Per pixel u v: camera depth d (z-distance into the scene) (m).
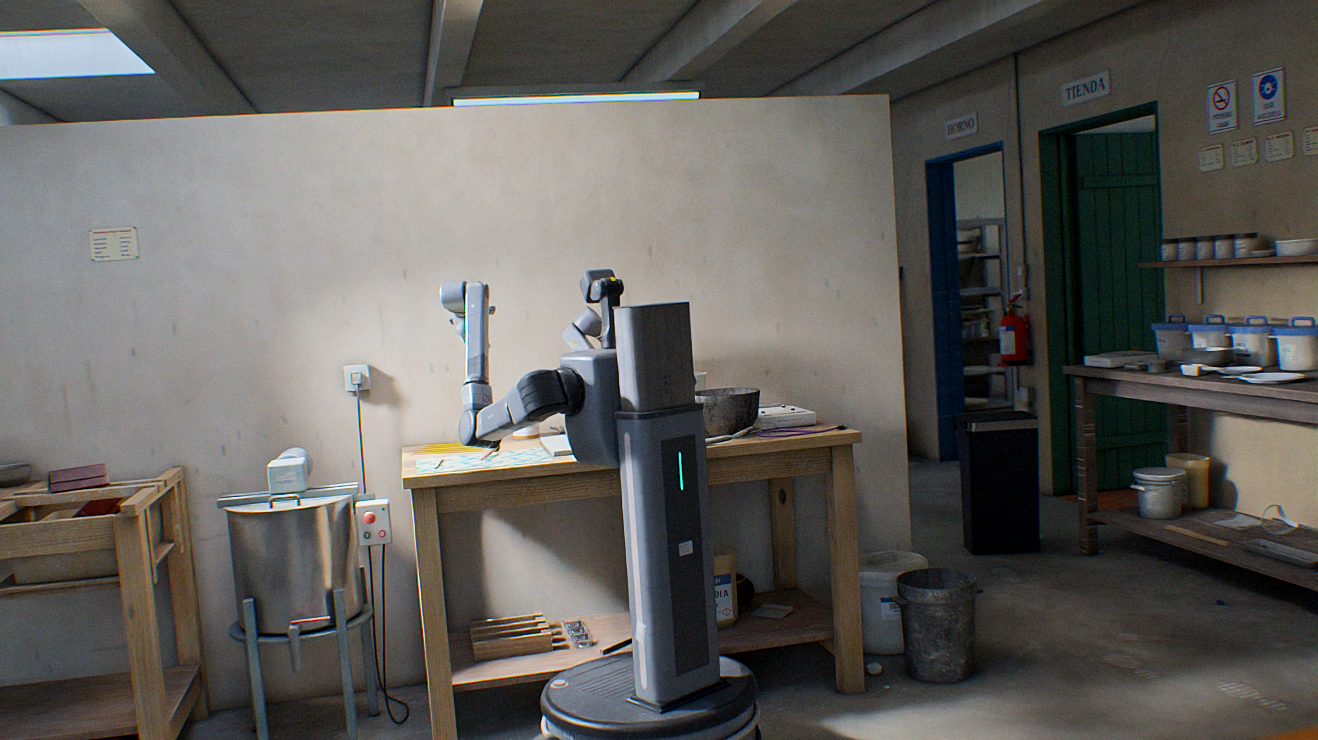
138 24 3.554
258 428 3.711
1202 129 4.821
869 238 4.157
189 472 3.670
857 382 4.183
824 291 4.130
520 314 3.884
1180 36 4.901
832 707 3.436
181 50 4.198
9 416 3.532
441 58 4.442
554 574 3.970
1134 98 5.255
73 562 3.064
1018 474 5.038
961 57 6.287
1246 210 4.606
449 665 3.235
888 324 4.196
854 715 3.361
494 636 3.587
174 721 3.235
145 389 3.622
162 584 3.672
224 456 3.692
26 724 3.158
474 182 3.819
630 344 2.782
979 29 4.553
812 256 4.111
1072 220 6.144
